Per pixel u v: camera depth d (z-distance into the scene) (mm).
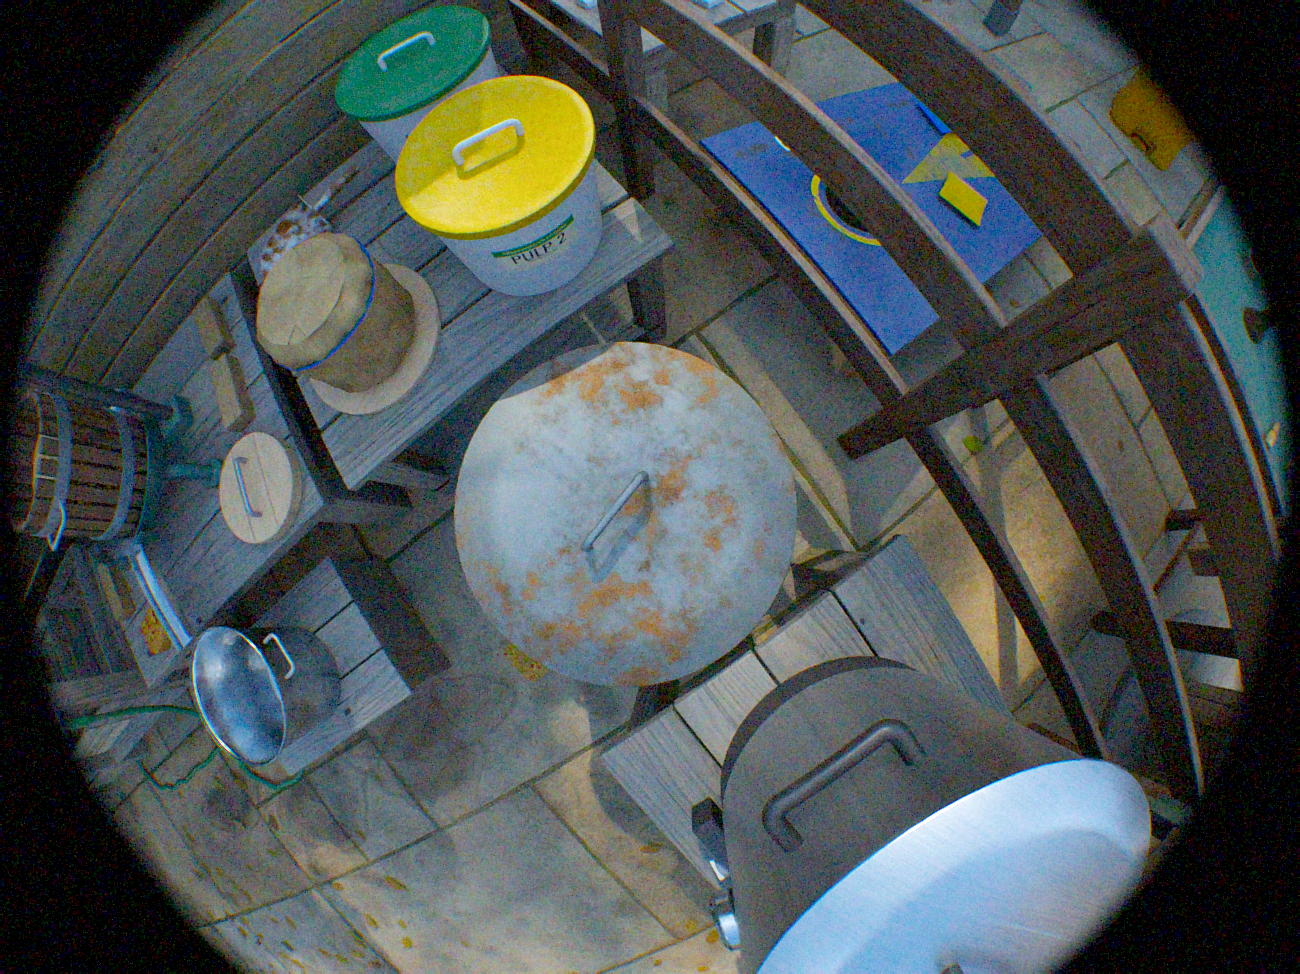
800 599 1208
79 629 972
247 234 923
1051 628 786
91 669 948
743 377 1257
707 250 1291
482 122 612
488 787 1192
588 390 693
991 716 390
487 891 1161
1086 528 555
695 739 686
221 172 738
